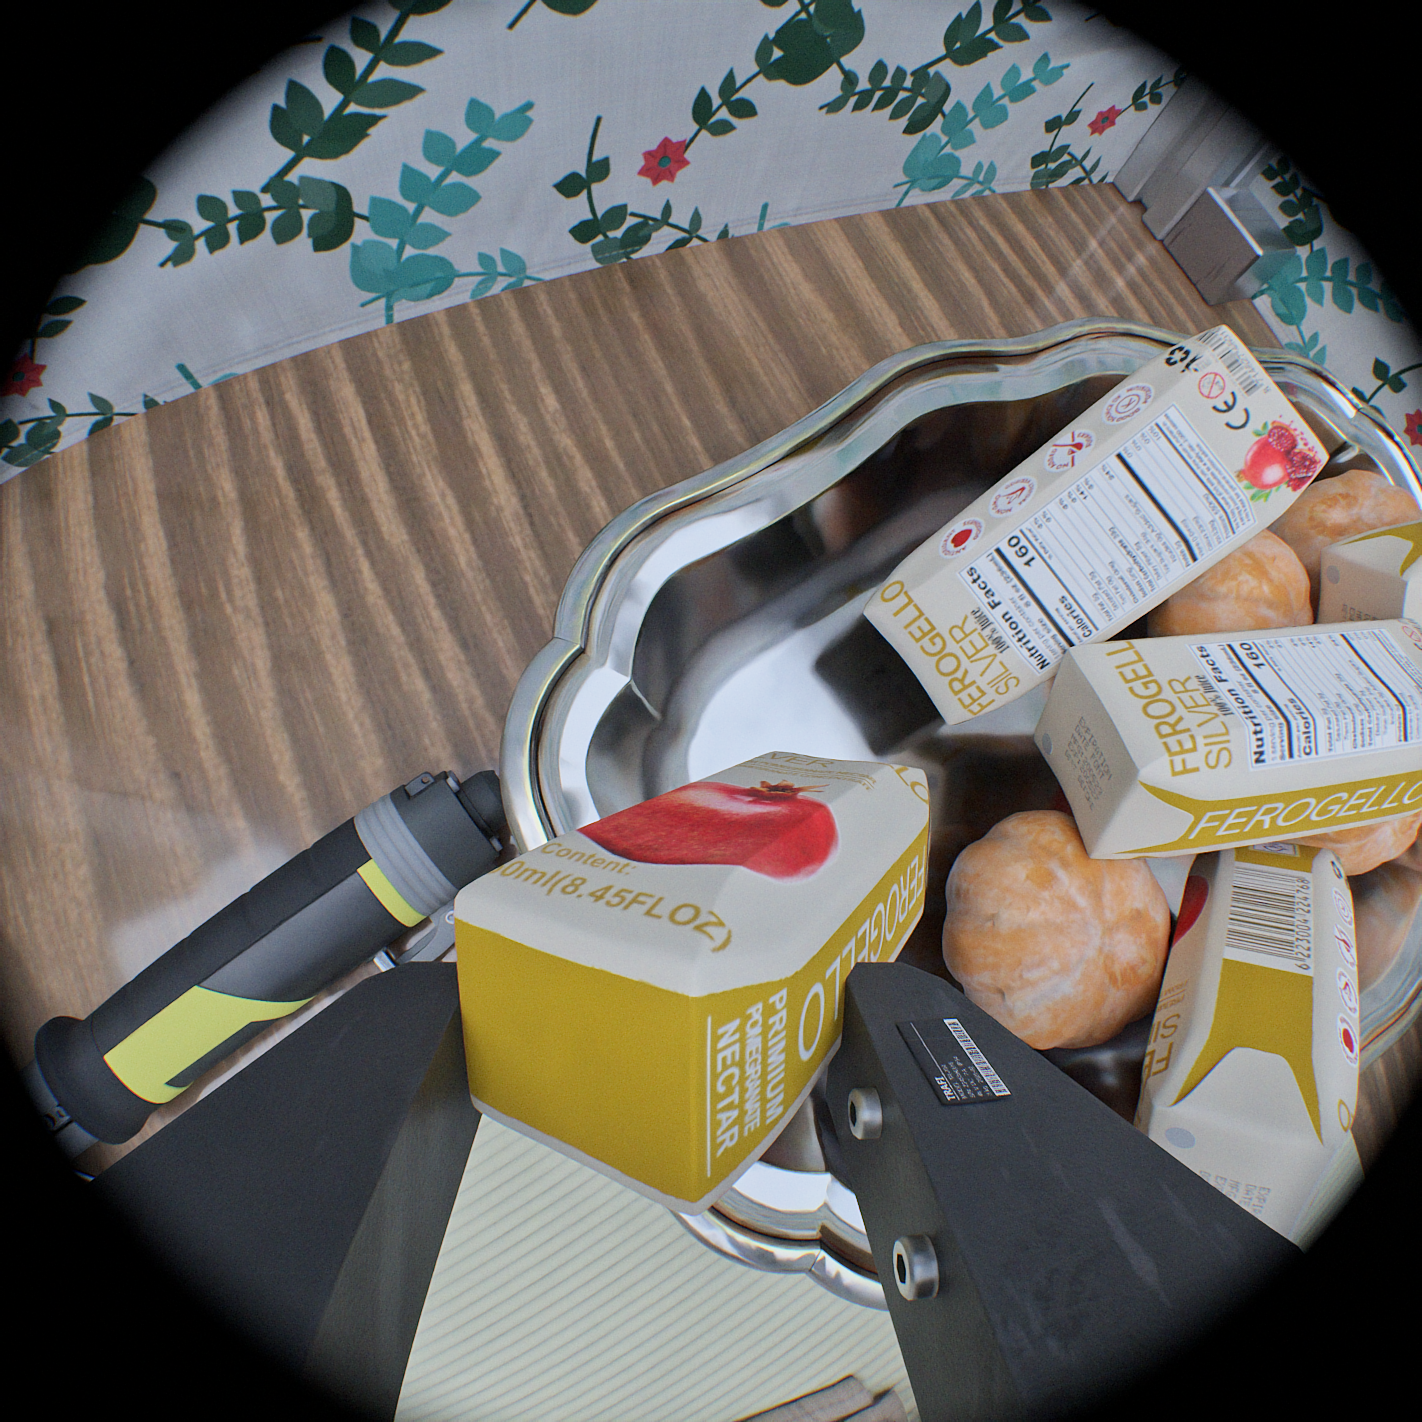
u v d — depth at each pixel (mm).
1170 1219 58
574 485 208
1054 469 153
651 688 170
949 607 166
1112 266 275
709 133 196
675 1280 160
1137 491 145
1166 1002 139
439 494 201
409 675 187
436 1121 80
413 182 170
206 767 173
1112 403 147
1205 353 134
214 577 184
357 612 189
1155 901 157
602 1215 161
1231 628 180
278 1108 68
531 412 212
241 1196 57
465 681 189
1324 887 150
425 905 158
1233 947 140
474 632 193
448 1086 85
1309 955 132
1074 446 151
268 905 145
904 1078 80
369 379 206
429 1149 76
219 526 188
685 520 160
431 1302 149
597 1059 78
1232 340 133
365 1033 82
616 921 78
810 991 87
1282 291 274
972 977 159
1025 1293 52
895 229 257
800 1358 159
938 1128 72
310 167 152
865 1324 164
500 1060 86
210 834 169
